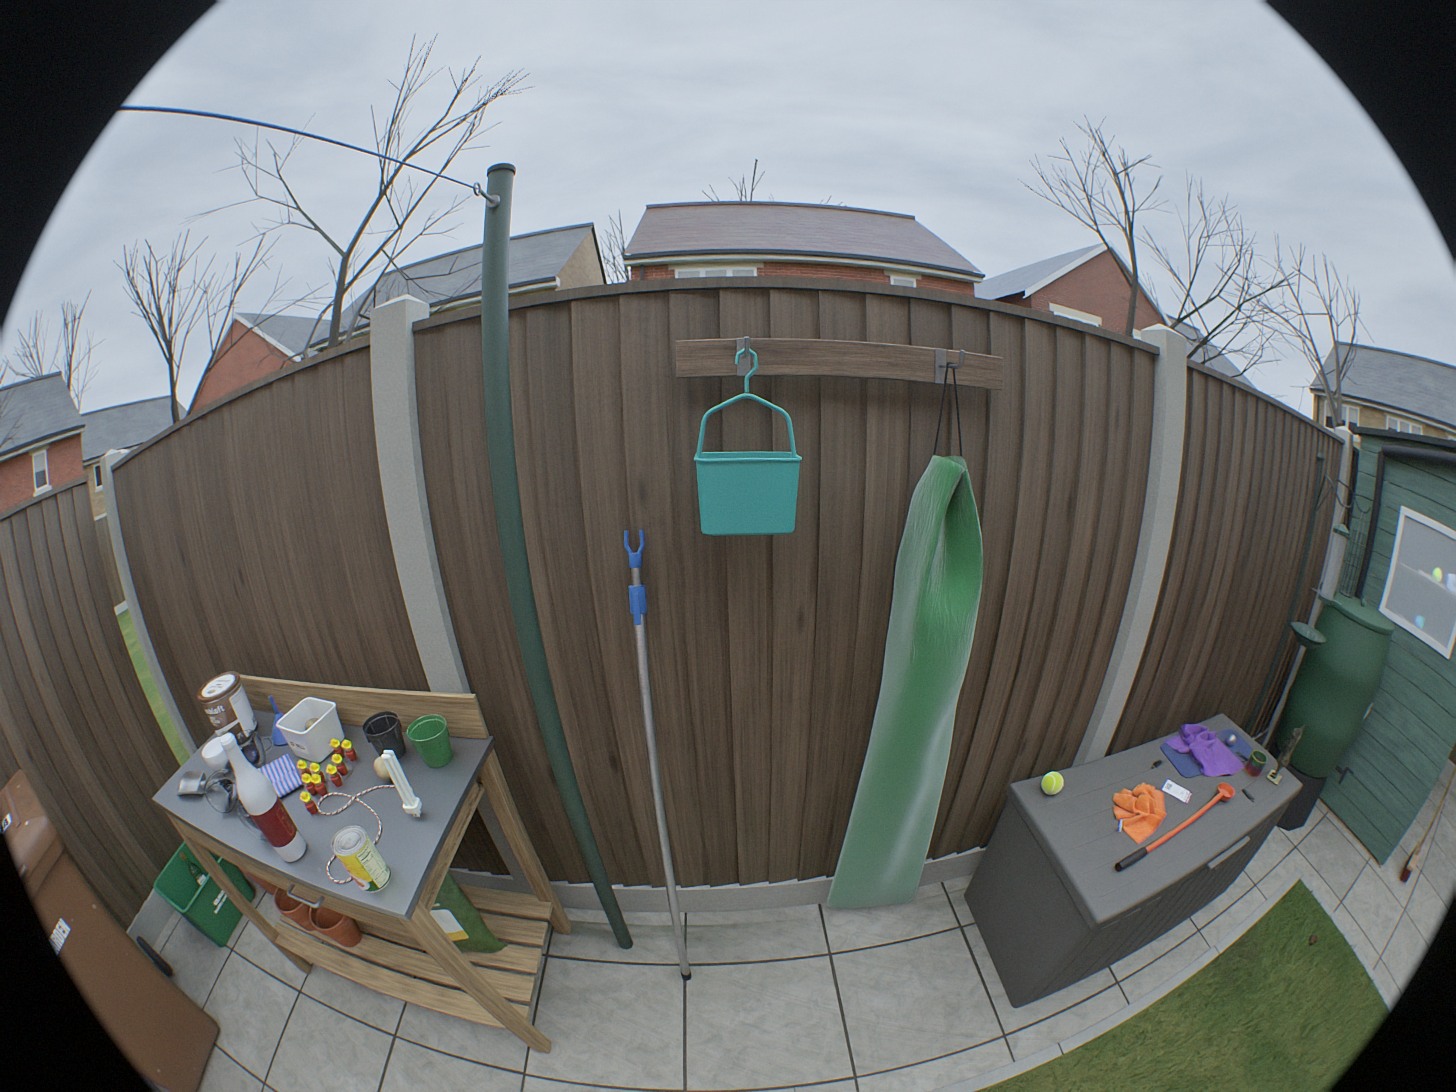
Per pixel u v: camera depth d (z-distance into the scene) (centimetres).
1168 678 124.5
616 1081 80.2
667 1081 81.9
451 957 63.4
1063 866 87.9
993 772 128.6
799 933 132.8
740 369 83.3
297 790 73.4
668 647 107.1
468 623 102.5
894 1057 85.5
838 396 90.6
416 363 81.2
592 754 116.2
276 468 84.6
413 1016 84.0
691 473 94.3
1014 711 120.8
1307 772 98.8
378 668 104.8
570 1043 90.1
